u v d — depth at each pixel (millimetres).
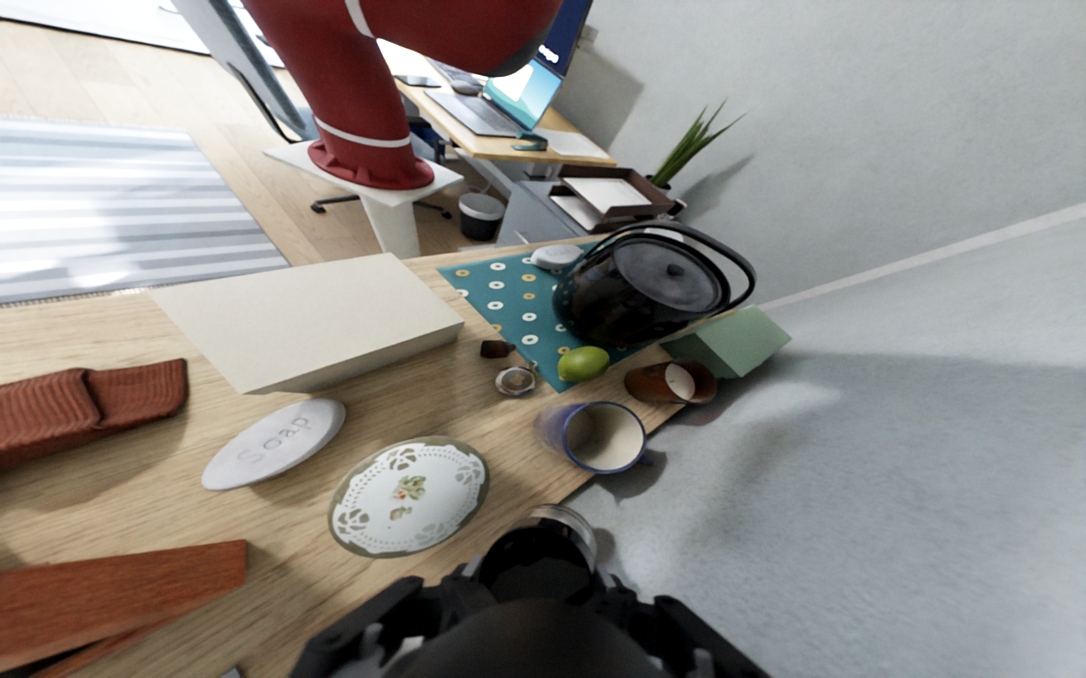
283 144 1442
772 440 241
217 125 1359
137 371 203
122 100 1250
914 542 125
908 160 653
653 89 929
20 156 984
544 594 129
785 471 199
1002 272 422
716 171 937
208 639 159
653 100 947
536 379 308
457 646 57
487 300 355
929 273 601
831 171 750
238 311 183
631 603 110
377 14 257
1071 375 180
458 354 303
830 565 129
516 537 145
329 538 197
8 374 185
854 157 708
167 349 221
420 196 527
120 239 956
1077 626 86
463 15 254
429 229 1483
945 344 282
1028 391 181
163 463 189
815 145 743
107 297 225
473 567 136
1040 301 290
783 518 163
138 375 202
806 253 893
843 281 868
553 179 1484
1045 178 551
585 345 372
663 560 168
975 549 114
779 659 105
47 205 935
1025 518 117
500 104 942
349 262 230
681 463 264
